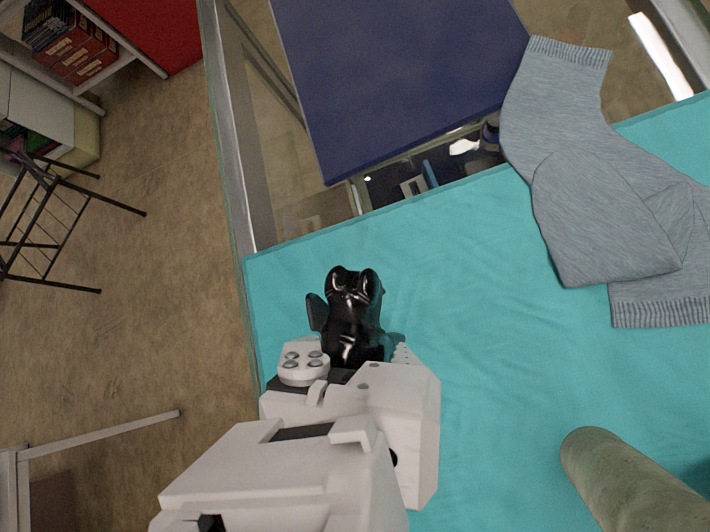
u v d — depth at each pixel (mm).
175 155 1779
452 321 242
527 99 244
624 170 220
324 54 310
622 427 200
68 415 1720
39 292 1960
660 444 193
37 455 978
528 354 223
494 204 246
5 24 2736
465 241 249
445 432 232
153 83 1941
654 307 203
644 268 195
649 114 223
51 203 2067
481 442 223
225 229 1588
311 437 100
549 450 210
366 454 79
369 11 302
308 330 277
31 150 1830
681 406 192
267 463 87
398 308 256
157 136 1850
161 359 1582
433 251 255
